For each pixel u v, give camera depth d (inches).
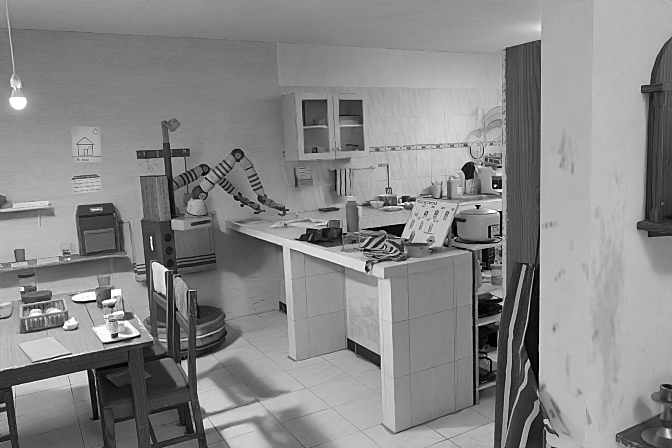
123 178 179.38
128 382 104.44
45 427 126.91
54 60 166.31
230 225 193.18
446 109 241.86
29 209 159.35
